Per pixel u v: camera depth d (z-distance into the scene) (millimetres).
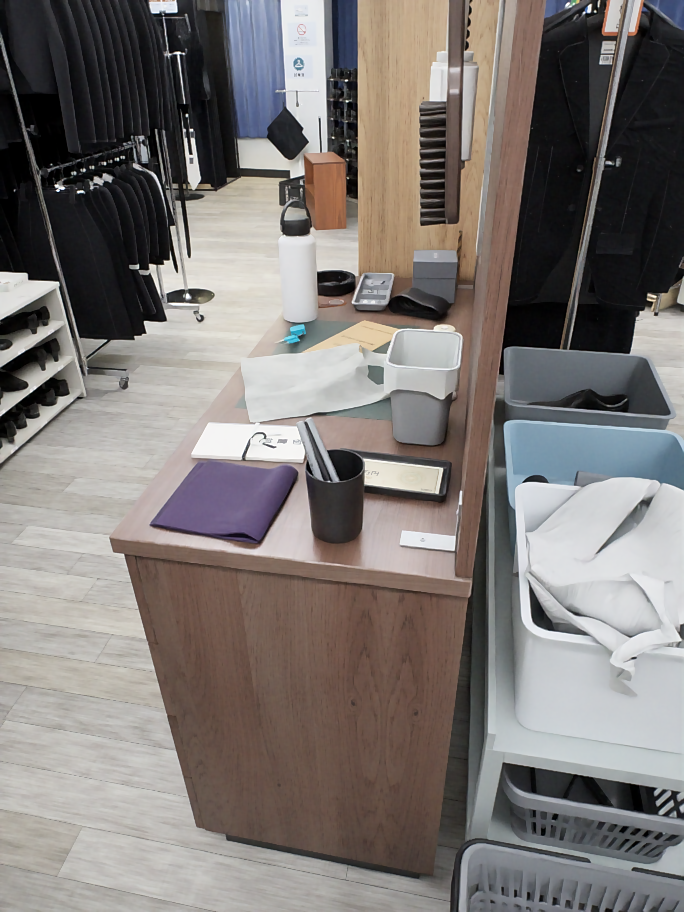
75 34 2508
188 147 3863
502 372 2373
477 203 1764
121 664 1806
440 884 1324
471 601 1988
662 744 1000
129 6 2975
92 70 2650
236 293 4467
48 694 1726
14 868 1361
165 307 3998
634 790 1296
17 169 3154
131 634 1897
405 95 1658
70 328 3175
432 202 684
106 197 2997
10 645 1869
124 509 2408
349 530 887
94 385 3290
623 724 989
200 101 6632
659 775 981
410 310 1643
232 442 1115
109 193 3005
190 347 3684
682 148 1761
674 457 1506
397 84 1648
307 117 7183
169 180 3983
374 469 1039
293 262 1520
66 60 2465
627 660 856
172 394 3193
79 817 1449
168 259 3561
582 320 2223
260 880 1335
